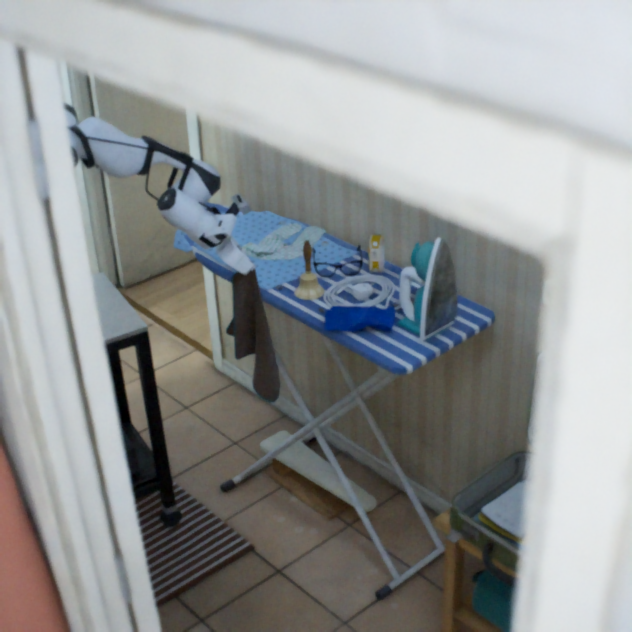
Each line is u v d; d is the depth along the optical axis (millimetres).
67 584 1609
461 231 2795
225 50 739
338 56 668
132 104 4369
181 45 779
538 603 706
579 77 531
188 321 4460
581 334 583
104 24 855
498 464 2716
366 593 3071
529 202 575
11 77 1214
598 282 559
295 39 694
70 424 1473
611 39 506
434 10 589
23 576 1627
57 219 1334
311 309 2799
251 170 3443
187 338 4338
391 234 3023
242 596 3081
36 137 1261
